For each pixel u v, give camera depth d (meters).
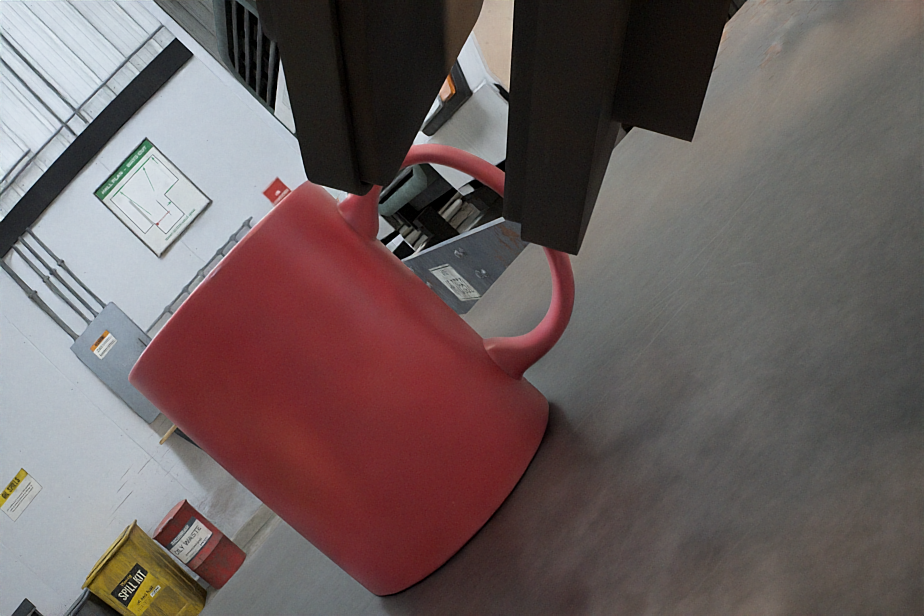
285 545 0.407
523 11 0.057
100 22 5.594
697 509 0.157
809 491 0.133
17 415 5.439
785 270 0.202
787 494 0.138
